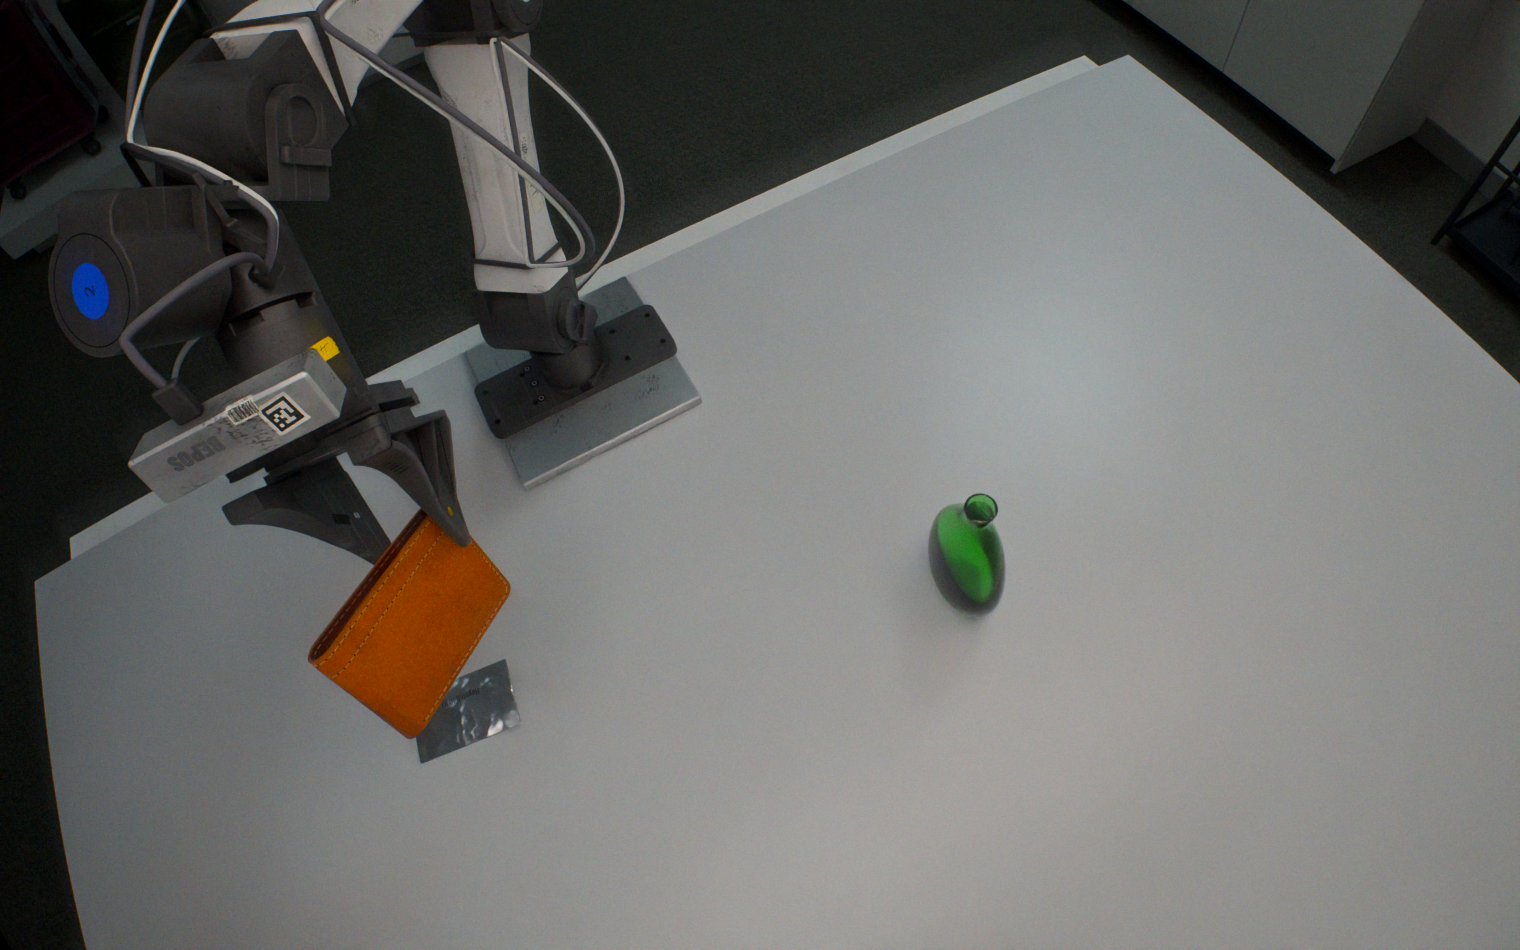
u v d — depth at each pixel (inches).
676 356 32.61
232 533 29.82
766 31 101.26
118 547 29.81
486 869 23.64
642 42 101.82
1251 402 30.04
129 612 28.39
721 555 28.26
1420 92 77.71
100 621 28.26
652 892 23.16
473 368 32.31
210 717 26.28
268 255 14.00
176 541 29.79
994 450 29.67
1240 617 26.10
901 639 26.45
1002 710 25.16
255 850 24.06
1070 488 28.75
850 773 24.52
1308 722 24.30
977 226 35.12
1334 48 74.31
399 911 23.10
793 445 30.27
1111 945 21.74
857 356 32.10
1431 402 29.59
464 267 84.09
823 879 23.11
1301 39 77.11
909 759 24.61
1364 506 27.70
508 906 23.11
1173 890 22.31
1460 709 24.04
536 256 25.35
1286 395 30.10
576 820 24.25
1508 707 23.90
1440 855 22.01
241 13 14.71
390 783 25.01
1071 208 35.35
